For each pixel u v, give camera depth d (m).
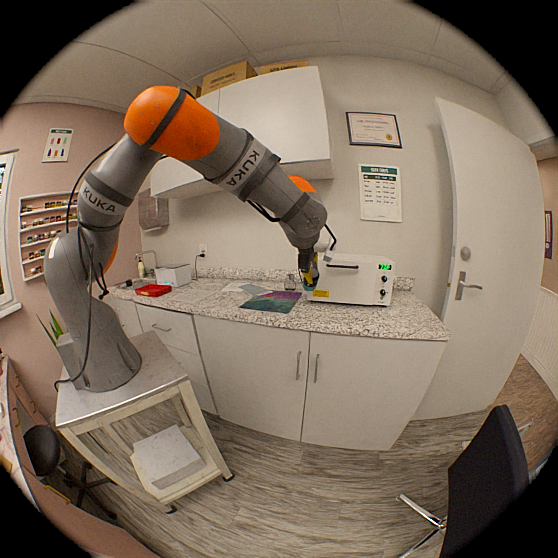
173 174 0.920
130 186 0.291
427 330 0.538
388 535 0.255
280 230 1.147
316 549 0.288
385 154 0.803
